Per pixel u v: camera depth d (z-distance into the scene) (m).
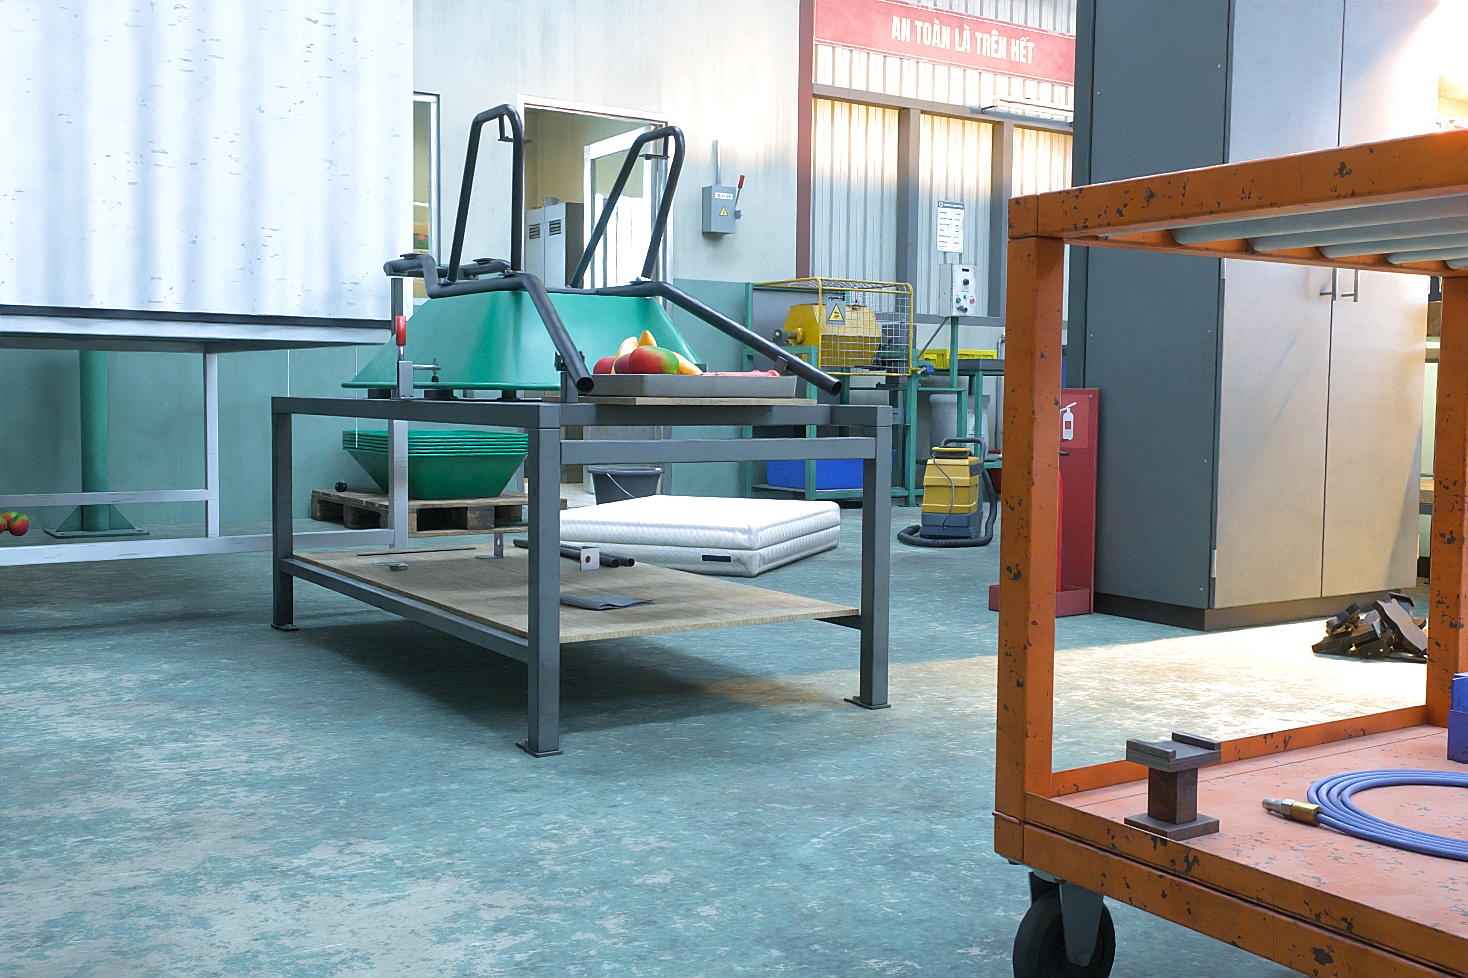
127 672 3.043
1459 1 4.870
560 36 7.215
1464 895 1.179
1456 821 1.384
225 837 1.936
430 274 3.328
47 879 1.770
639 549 4.796
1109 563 3.949
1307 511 3.853
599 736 2.515
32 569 4.723
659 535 4.769
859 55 8.363
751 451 2.564
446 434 6.833
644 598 2.887
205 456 5.355
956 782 2.242
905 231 8.524
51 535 5.762
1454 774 1.526
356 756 2.364
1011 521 1.376
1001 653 1.392
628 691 2.893
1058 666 3.210
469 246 7.015
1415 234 1.357
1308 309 3.805
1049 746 1.388
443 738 2.490
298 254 3.698
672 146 7.601
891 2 8.462
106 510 5.874
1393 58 3.939
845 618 2.819
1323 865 1.248
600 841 1.930
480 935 1.596
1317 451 3.861
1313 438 3.849
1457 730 1.610
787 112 7.987
